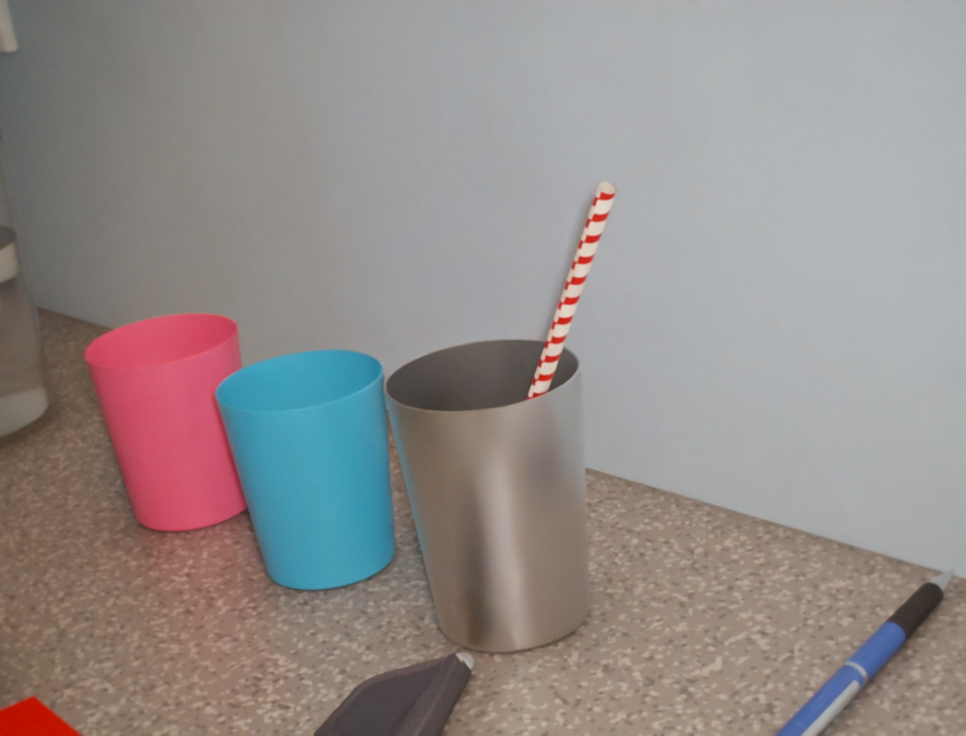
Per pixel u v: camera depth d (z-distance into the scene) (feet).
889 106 2.022
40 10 3.351
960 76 1.941
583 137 2.402
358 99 2.733
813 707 1.873
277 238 3.026
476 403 2.225
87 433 3.007
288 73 2.843
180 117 3.120
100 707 2.130
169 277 3.336
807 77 2.093
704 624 2.134
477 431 1.997
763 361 2.299
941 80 1.961
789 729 1.839
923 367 2.113
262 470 2.279
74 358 3.396
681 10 2.200
